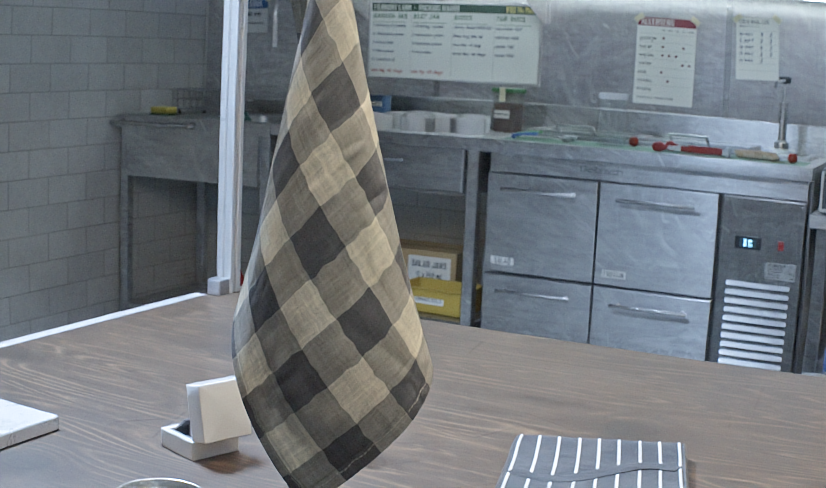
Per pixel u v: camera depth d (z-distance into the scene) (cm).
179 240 465.4
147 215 445.3
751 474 117.2
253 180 394.3
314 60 61.0
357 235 60.7
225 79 194.5
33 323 394.1
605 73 388.9
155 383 142.7
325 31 60.9
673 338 335.7
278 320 61.7
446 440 126.4
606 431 131.3
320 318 60.7
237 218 199.2
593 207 342.3
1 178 372.5
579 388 149.1
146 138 413.9
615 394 146.8
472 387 147.9
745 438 129.4
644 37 380.5
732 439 129.0
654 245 335.0
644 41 380.7
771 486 113.5
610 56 387.2
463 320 367.0
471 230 361.8
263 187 394.6
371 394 61.2
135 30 424.8
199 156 403.7
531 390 147.5
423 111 415.8
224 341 166.0
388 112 397.1
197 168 404.7
